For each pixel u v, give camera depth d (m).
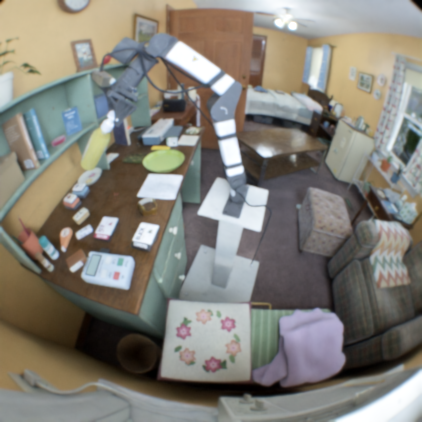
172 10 1.154
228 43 1.491
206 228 1.642
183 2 1.368
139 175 0.856
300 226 1.548
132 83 0.363
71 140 0.576
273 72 4.234
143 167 0.904
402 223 0.931
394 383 0.106
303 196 1.996
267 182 2.131
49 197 0.685
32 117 0.349
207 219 1.712
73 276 0.493
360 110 1.953
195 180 1.654
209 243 1.537
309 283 1.289
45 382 0.164
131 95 0.385
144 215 0.683
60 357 0.428
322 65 2.554
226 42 1.485
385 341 0.461
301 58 3.648
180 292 1.236
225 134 0.525
